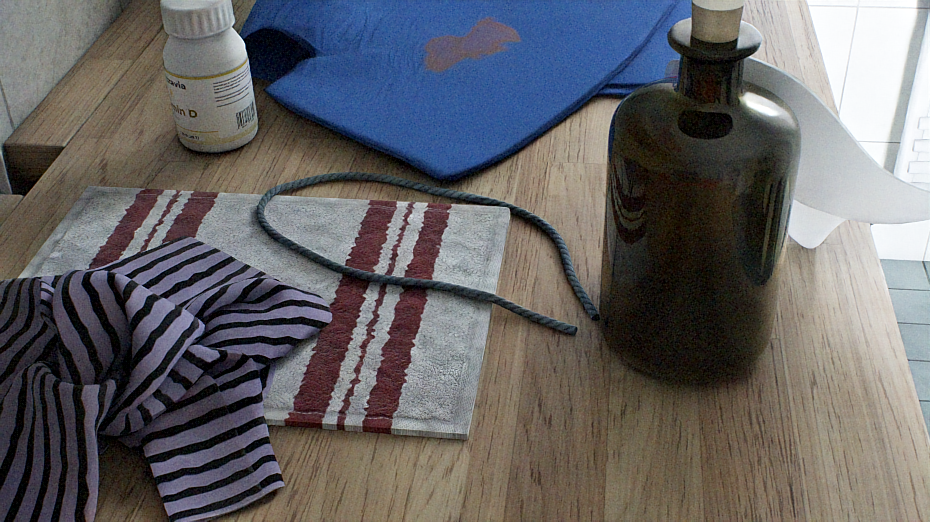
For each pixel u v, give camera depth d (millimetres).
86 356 518
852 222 659
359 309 600
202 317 573
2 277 639
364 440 526
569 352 573
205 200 691
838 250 637
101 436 530
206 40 703
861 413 531
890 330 579
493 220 664
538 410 539
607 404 541
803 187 551
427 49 822
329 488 503
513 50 816
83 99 812
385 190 702
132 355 511
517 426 531
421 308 599
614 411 537
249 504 496
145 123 780
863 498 489
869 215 548
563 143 742
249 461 509
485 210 673
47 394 505
